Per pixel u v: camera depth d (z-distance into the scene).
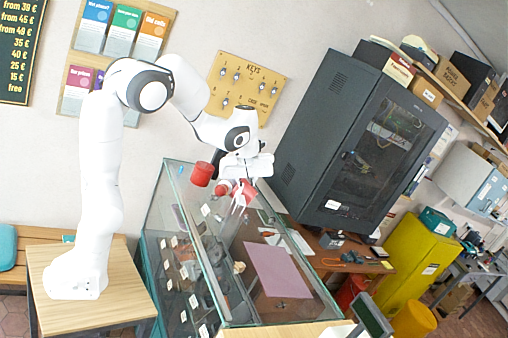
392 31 1.473
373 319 0.720
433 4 1.381
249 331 0.946
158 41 1.169
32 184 1.390
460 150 2.243
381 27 1.441
